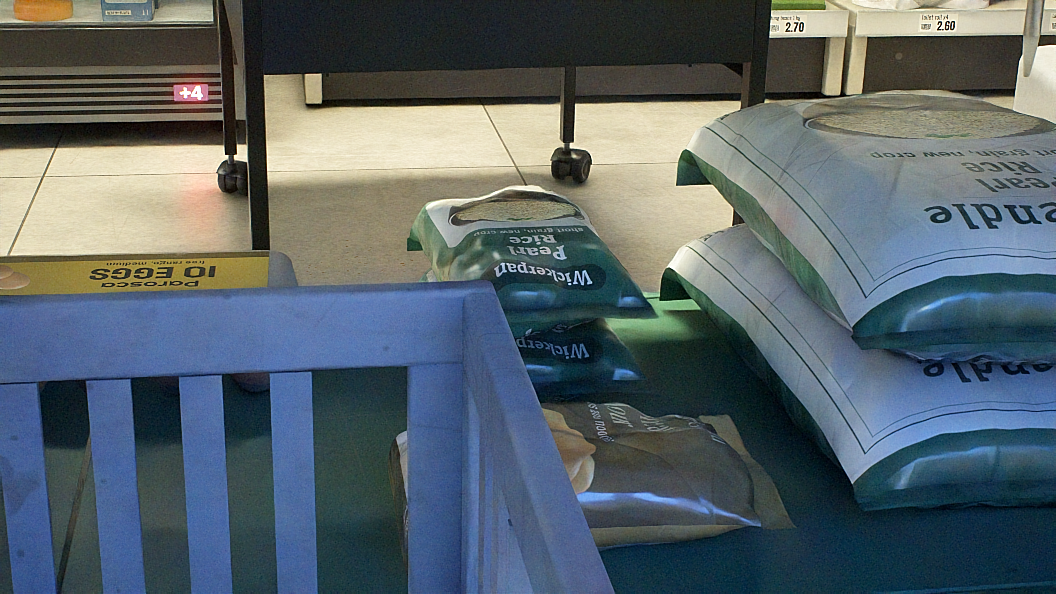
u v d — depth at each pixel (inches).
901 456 32.34
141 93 84.30
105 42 81.82
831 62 96.65
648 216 75.24
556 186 79.53
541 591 15.44
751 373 41.57
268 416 38.47
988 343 31.75
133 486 21.52
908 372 33.82
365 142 86.54
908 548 33.12
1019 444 32.57
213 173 80.37
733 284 41.49
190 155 83.38
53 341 20.60
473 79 94.38
